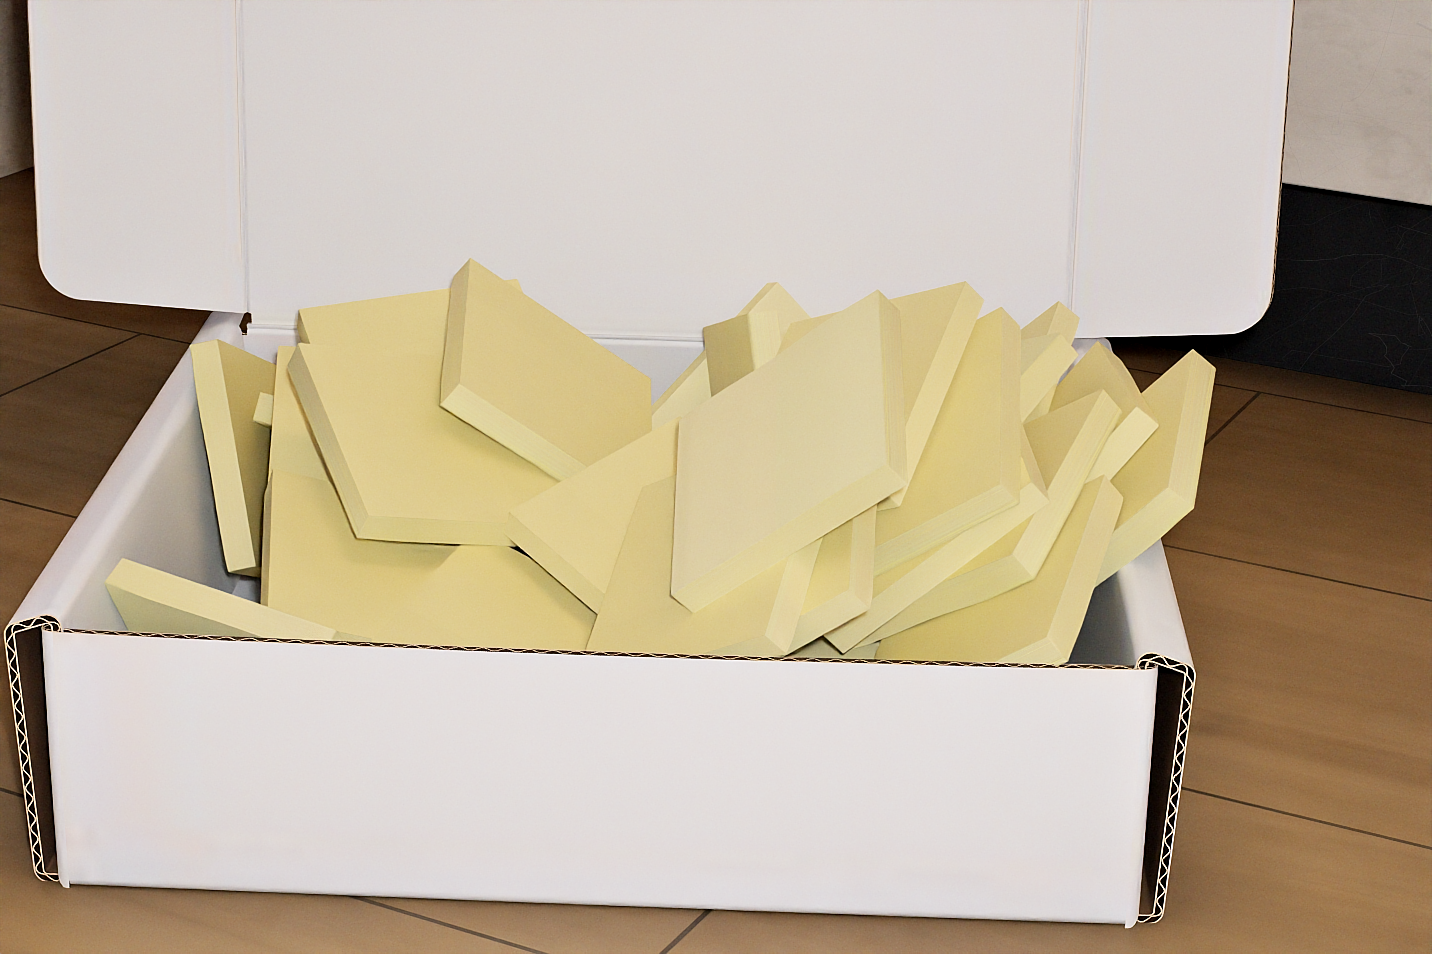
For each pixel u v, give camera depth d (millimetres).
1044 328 939
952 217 1001
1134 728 783
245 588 1004
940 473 825
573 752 791
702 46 987
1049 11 979
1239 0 954
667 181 1001
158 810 804
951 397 845
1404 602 1017
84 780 801
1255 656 973
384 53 992
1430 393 1220
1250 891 824
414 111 998
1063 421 856
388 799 799
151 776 800
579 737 789
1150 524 822
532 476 901
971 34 982
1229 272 979
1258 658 971
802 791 793
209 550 966
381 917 802
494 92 995
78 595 805
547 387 919
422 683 786
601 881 806
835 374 811
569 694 785
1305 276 1229
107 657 789
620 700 785
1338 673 961
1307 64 1127
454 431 900
